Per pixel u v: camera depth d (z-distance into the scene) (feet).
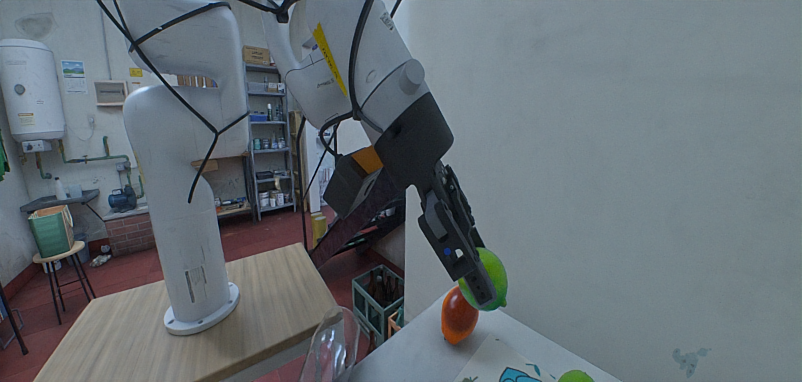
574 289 1.341
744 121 0.743
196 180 1.061
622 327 1.164
